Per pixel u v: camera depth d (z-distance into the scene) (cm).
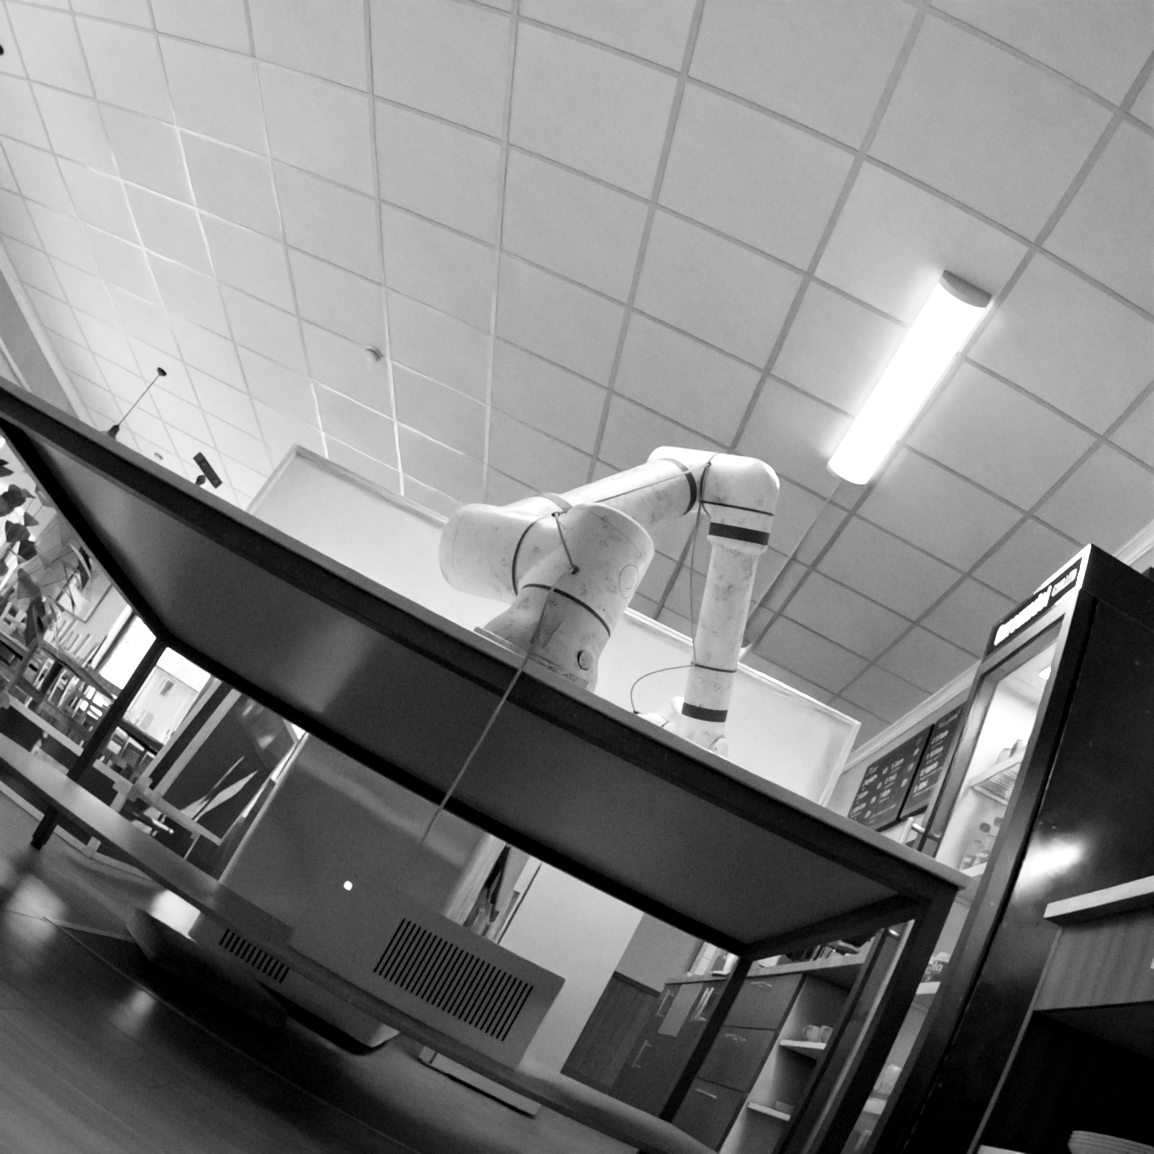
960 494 385.9
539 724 162.4
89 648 875.4
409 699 191.1
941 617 466.9
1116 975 131.9
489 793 231.5
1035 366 309.6
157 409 737.5
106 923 203.6
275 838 265.0
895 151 267.8
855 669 554.0
